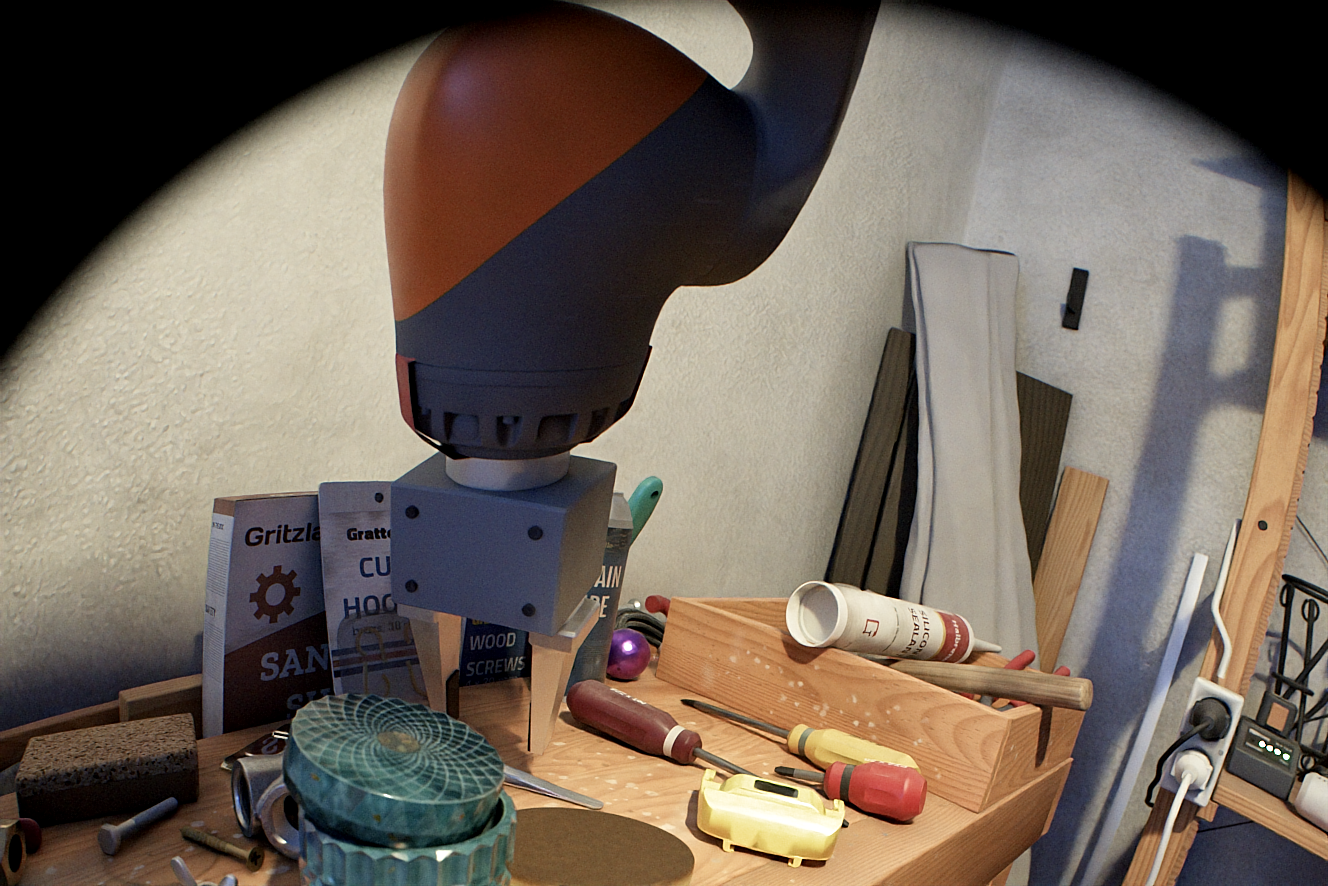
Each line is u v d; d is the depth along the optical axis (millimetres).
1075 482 1132
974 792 567
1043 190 951
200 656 531
